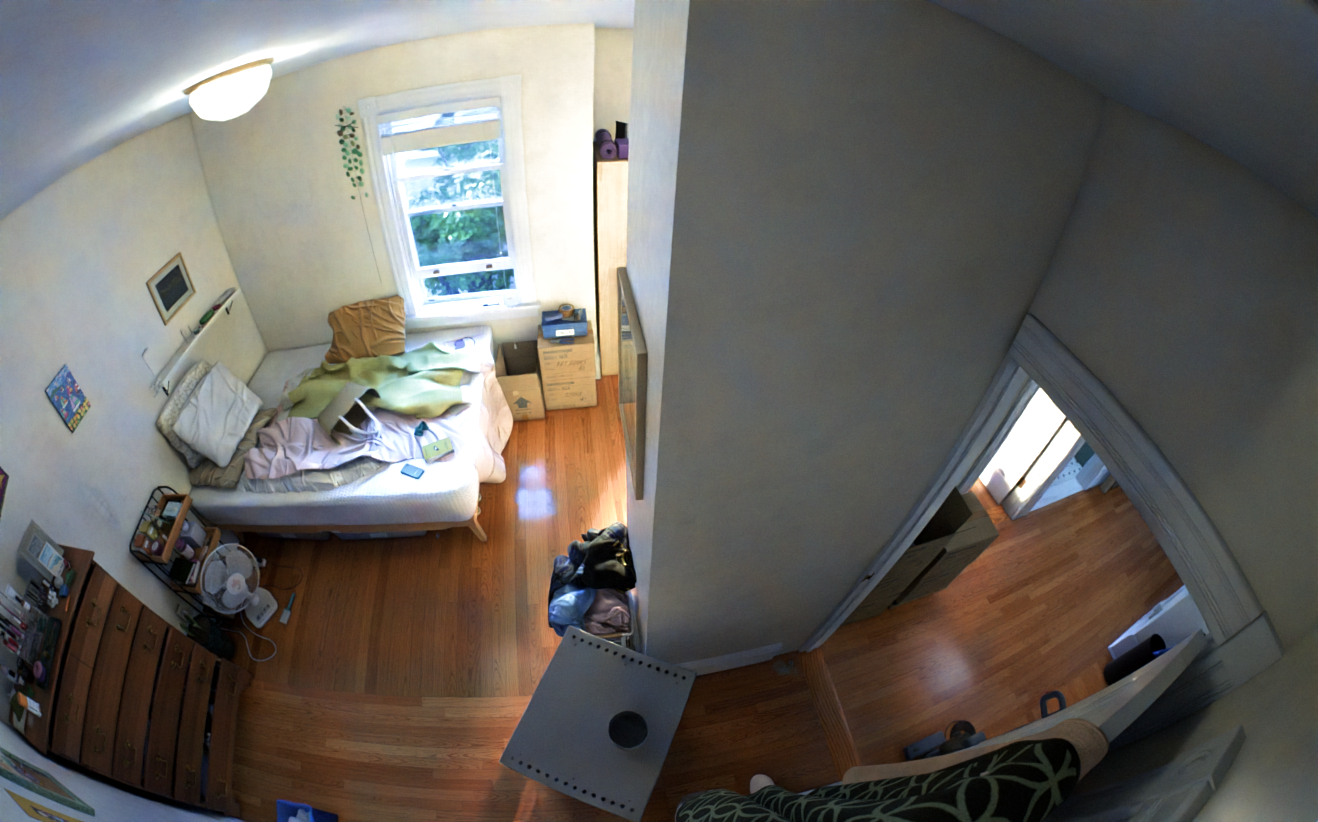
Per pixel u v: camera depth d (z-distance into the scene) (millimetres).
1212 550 415
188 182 1831
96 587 808
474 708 1962
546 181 2799
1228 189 343
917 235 719
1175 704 406
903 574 2068
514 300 3291
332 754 1577
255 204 2281
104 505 1177
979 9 385
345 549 2534
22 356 650
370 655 2062
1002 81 532
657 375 881
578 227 3064
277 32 518
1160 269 533
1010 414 1947
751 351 826
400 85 2140
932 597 2567
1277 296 289
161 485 1684
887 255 738
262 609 2052
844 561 1570
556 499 3029
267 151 2089
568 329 3310
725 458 1015
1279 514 287
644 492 1262
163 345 1778
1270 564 289
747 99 534
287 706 1690
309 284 2804
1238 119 177
